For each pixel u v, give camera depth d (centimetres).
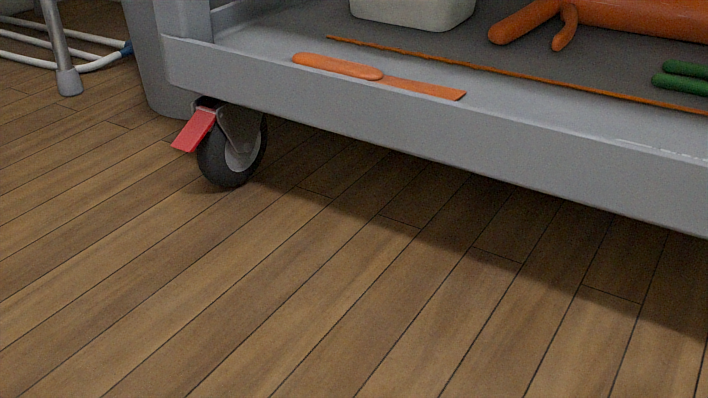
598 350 55.2
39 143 87.6
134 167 82.0
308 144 86.7
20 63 112.5
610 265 64.8
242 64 63.4
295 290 62.0
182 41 66.5
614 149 47.1
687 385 51.9
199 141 68.8
